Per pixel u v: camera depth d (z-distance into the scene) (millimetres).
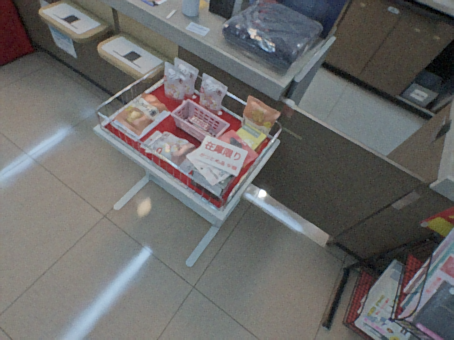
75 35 1240
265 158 1057
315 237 1544
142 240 1388
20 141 1595
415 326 860
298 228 1559
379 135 2100
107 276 1273
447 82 2310
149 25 1154
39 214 1381
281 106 1074
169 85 1080
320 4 1119
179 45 1169
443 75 2454
